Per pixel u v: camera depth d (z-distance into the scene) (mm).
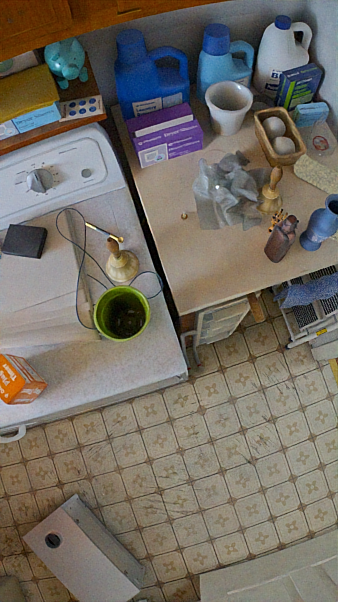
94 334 834
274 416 1657
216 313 1058
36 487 1605
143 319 857
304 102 980
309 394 1675
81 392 824
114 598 1264
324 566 1222
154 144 894
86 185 920
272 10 827
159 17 776
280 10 832
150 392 1707
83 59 718
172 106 925
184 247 901
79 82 776
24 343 832
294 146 899
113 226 922
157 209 930
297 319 1539
